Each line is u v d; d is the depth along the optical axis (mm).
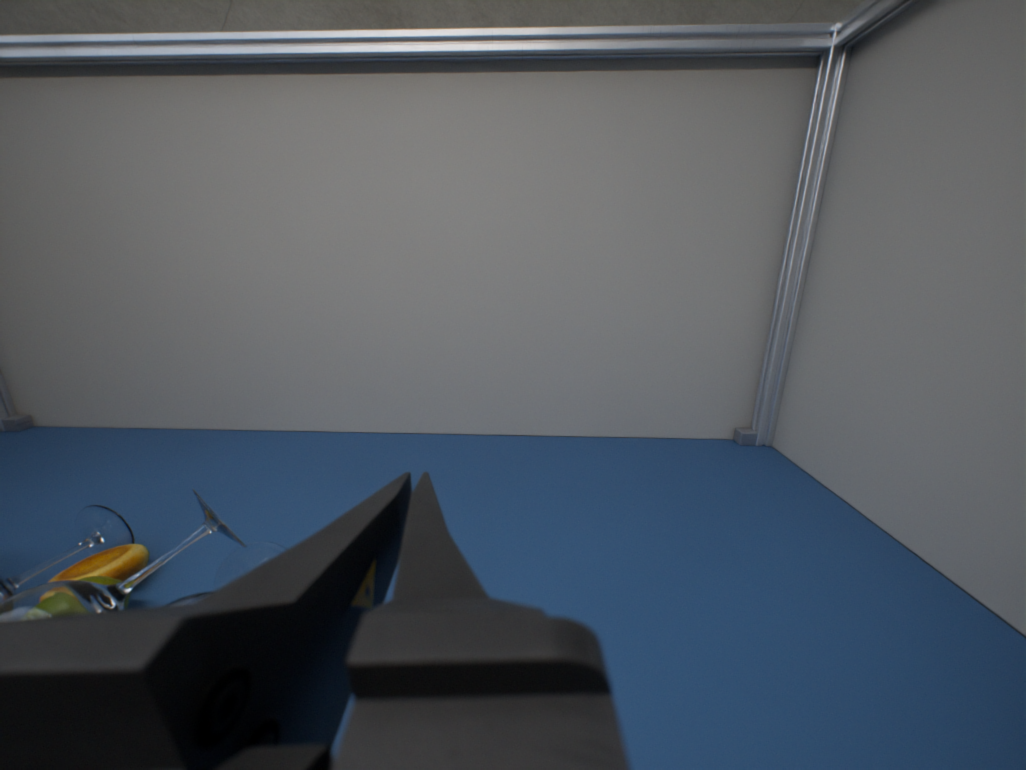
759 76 611
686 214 669
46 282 741
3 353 784
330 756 50
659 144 641
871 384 533
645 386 756
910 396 478
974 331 410
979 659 343
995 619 383
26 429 811
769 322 714
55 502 563
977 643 358
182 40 599
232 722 53
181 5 719
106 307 750
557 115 635
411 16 715
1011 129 381
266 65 630
